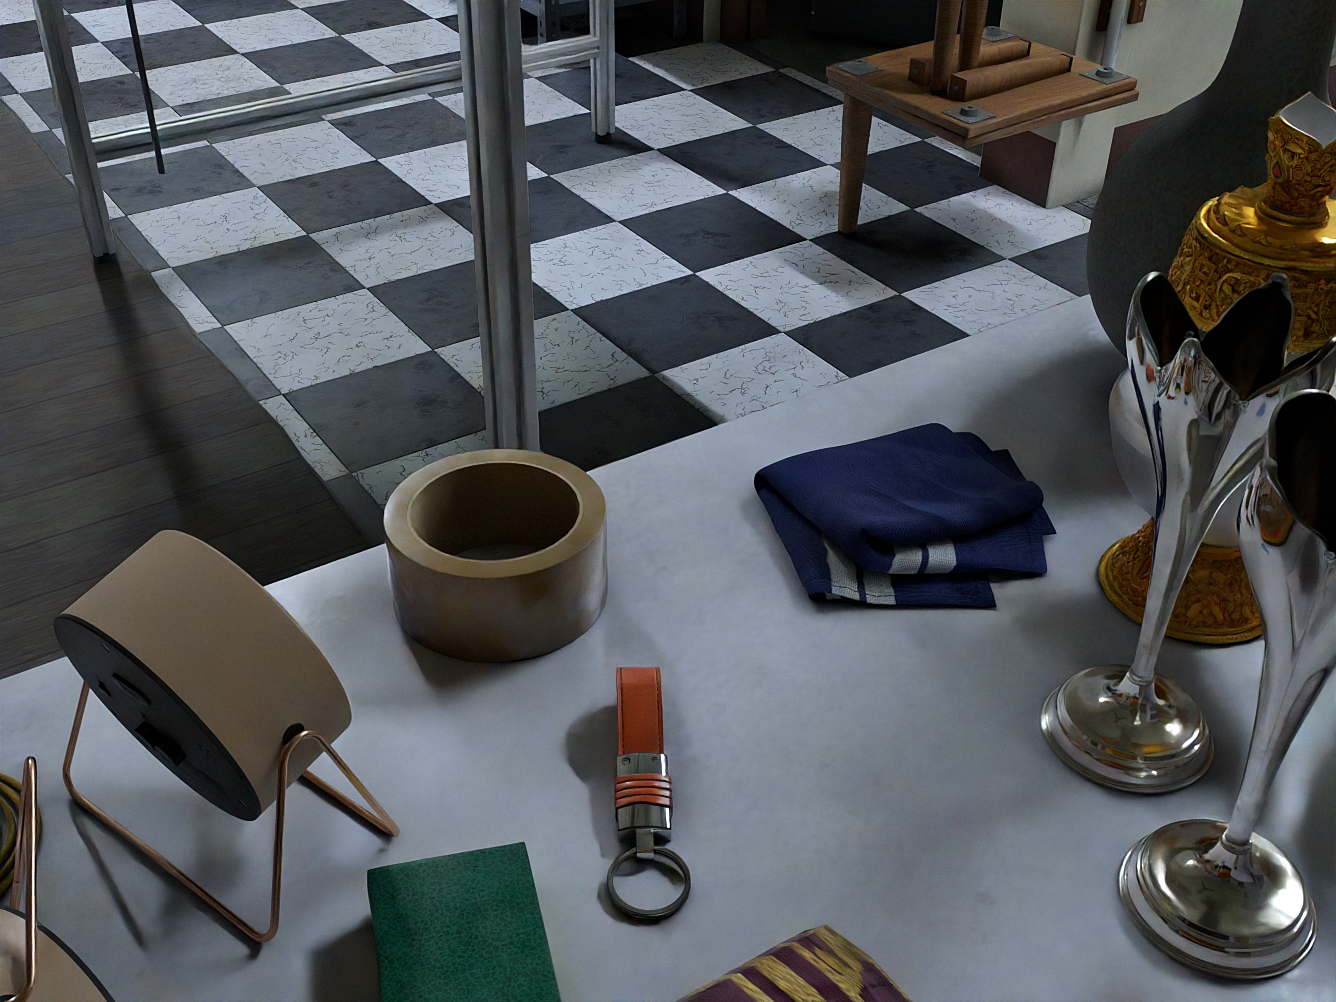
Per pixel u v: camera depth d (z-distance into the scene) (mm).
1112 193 798
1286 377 492
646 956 528
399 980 490
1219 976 524
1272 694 484
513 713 628
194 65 3387
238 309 2434
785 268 2583
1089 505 759
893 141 3067
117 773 597
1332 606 443
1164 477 538
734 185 2872
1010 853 569
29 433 2113
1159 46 2750
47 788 590
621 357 2322
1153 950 533
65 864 559
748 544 728
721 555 720
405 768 601
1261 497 431
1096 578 709
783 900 549
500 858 533
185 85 3281
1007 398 844
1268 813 588
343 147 3002
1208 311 593
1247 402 503
